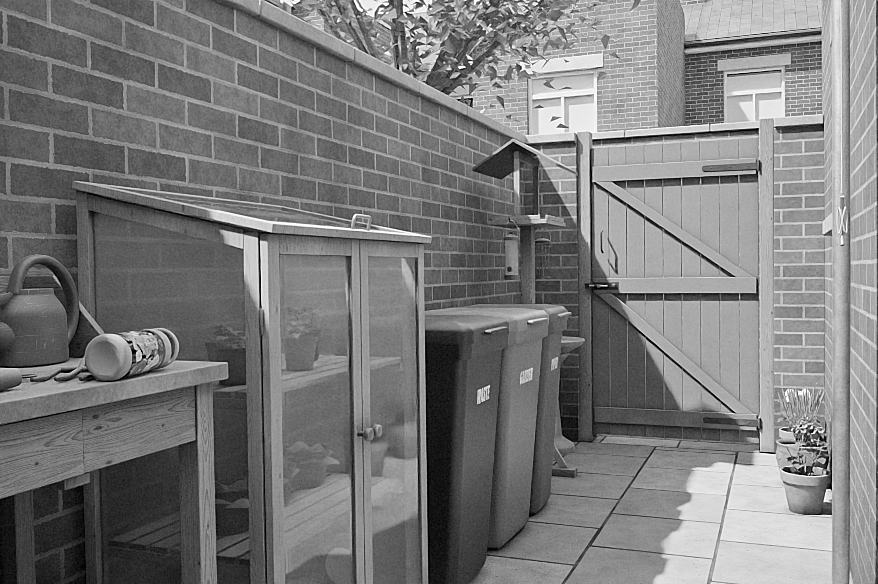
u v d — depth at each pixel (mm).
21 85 1728
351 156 3076
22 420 1103
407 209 3541
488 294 4532
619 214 5001
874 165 2223
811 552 3057
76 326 1611
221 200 2212
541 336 3302
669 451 4783
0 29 1680
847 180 2099
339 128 2992
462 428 2584
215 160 2330
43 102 1781
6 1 1693
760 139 4678
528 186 5159
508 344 3012
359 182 3135
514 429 3134
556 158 5089
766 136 4666
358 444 1980
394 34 8643
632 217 4973
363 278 2006
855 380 2776
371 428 1974
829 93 4072
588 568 2929
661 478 4169
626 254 4993
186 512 1484
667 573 2869
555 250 5108
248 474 1660
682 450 4803
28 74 1744
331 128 2938
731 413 4780
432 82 8119
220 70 2351
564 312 3659
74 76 1860
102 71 1938
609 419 5037
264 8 2518
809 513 3512
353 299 1958
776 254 4647
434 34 8250
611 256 5026
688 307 4870
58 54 1818
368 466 2028
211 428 1504
